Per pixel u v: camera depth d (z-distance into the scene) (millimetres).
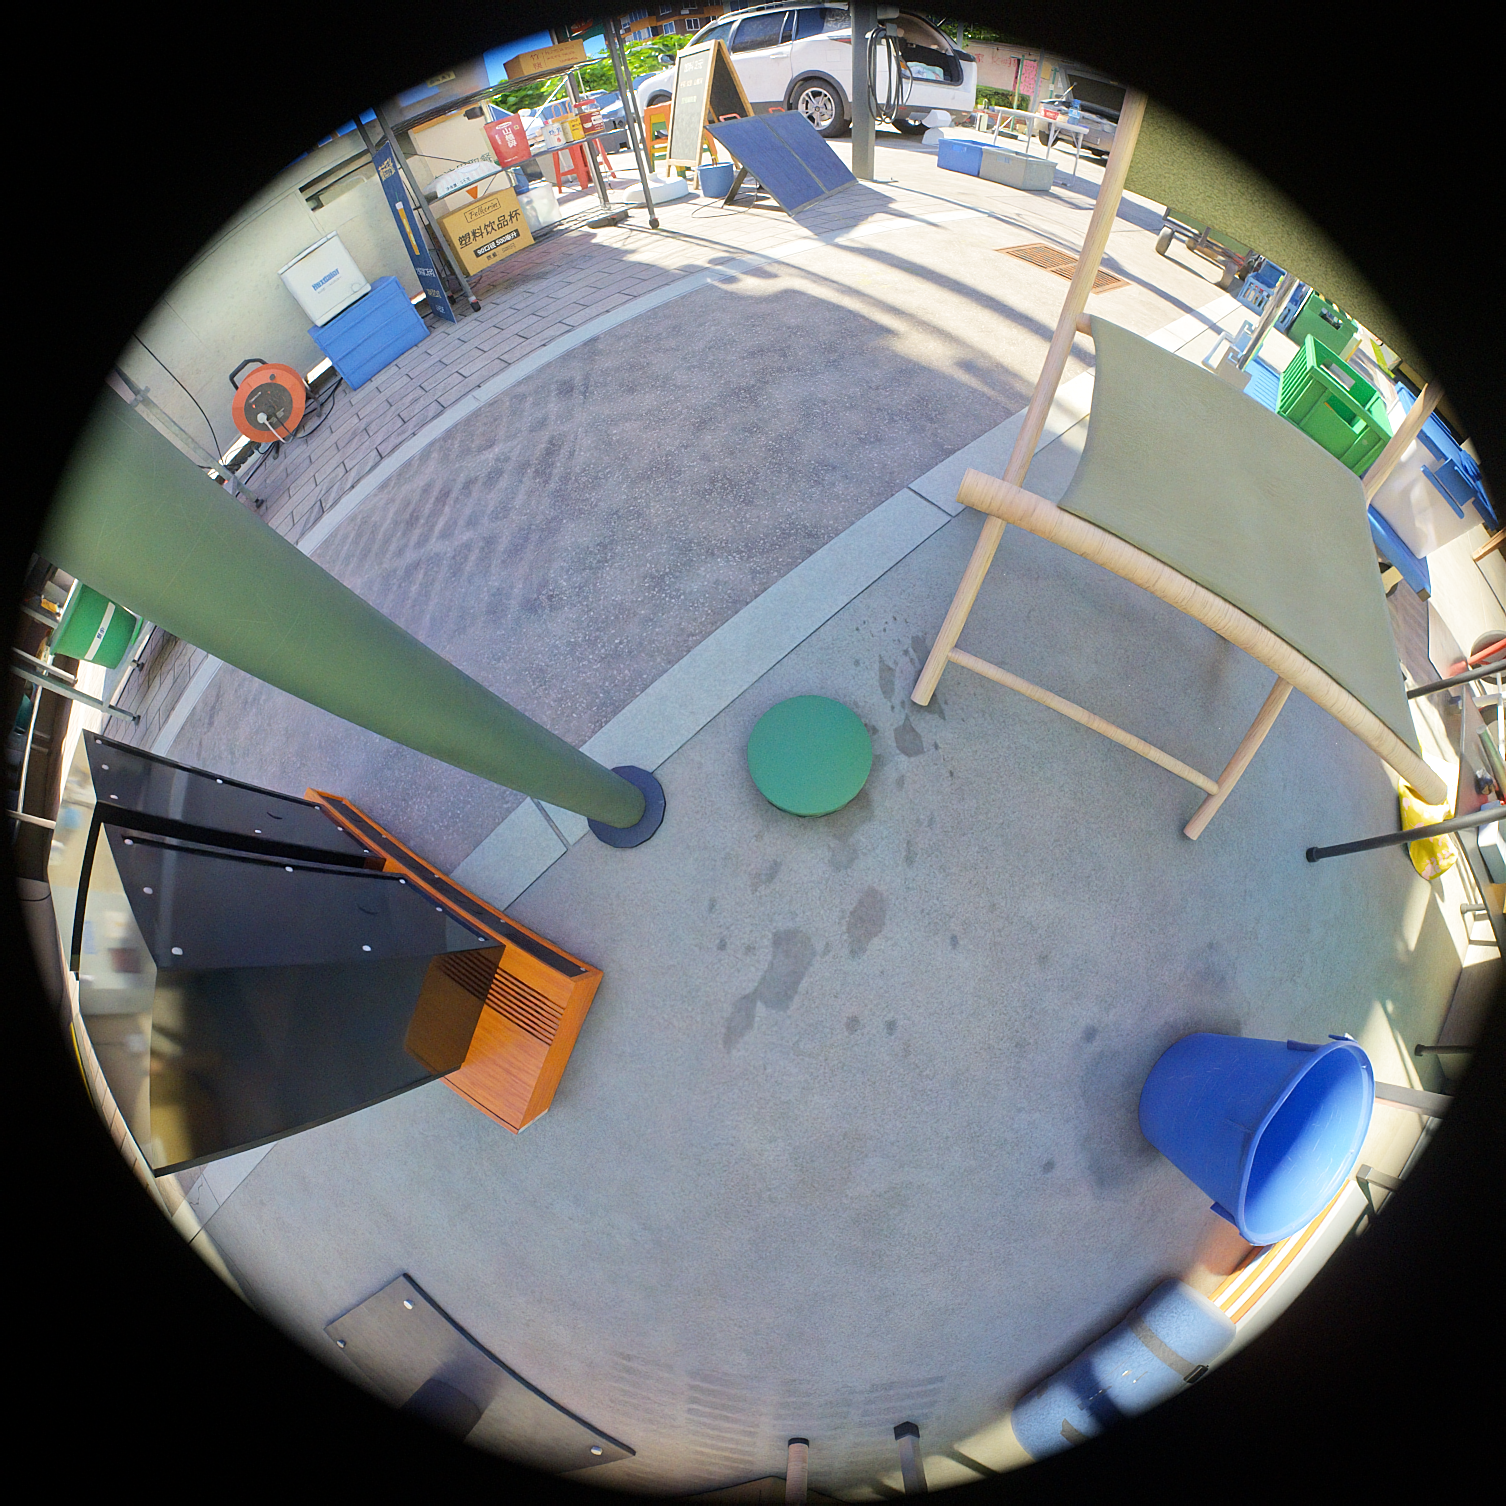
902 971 524
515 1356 344
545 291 1175
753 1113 485
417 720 225
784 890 562
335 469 965
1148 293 1038
